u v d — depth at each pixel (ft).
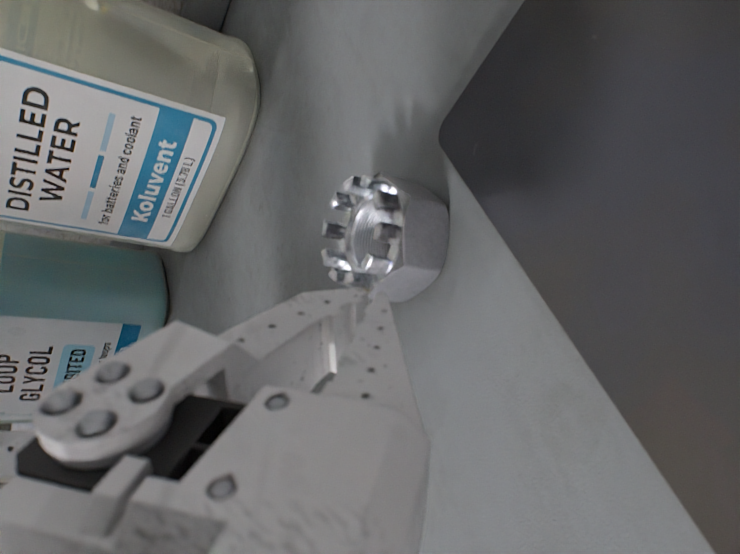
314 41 1.114
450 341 0.680
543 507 0.543
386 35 0.892
